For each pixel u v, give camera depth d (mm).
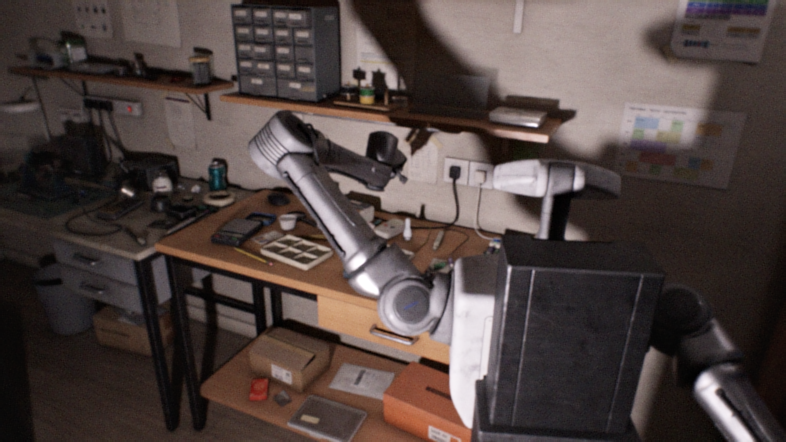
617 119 1522
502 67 1601
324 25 1660
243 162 2146
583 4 1455
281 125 971
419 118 1536
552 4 1486
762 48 1325
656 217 1573
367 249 944
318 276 1494
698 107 1430
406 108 1659
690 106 1437
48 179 2215
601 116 1537
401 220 1807
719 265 1549
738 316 1578
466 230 1802
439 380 1828
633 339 723
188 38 2039
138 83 1974
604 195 888
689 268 1586
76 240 1736
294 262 1535
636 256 722
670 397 1755
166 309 2413
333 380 1989
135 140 2355
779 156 1394
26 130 2645
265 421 2013
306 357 1935
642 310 704
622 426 782
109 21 2170
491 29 1576
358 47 1767
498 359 753
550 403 775
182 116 2191
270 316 2401
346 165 1180
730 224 1499
